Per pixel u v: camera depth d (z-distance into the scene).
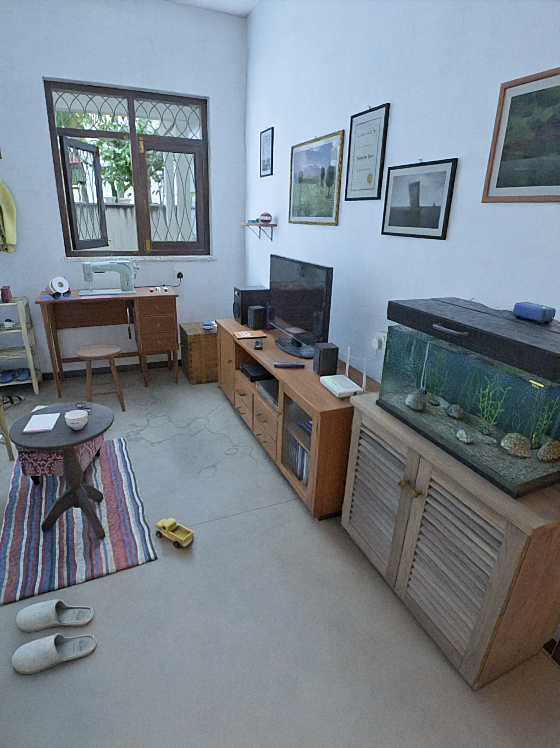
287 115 2.619
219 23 2.990
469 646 1.145
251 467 2.318
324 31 2.108
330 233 2.315
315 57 2.223
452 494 1.164
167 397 3.164
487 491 1.032
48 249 3.076
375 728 1.112
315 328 2.077
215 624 1.403
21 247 2.998
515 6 1.165
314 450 1.733
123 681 1.207
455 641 1.208
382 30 1.707
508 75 1.223
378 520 1.534
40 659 1.207
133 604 1.462
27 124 2.751
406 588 1.397
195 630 1.378
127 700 1.156
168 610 1.446
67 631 1.348
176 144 3.257
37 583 1.516
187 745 1.058
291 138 2.608
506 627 1.085
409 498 1.330
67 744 1.041
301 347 2.357
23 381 3.054
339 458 1.770
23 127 2.748
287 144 2.670
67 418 1.564
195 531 1.827
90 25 2.690
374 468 1.503
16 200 2.883
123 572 1.595
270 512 1.966
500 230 1.329
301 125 2.466
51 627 1.357
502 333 1.003
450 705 1.171
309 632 1.388
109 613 1.422
